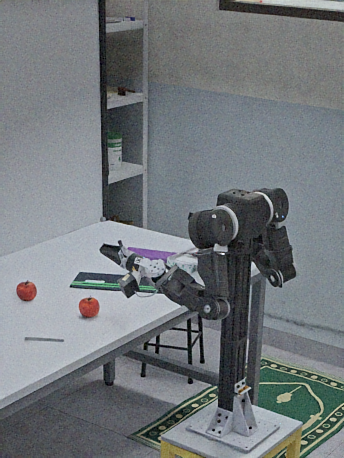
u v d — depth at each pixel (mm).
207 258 2569
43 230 3700
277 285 2894
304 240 4424
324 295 4477
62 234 3803
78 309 3107
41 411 4084
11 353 2787
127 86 4662
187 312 3225
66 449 3805
